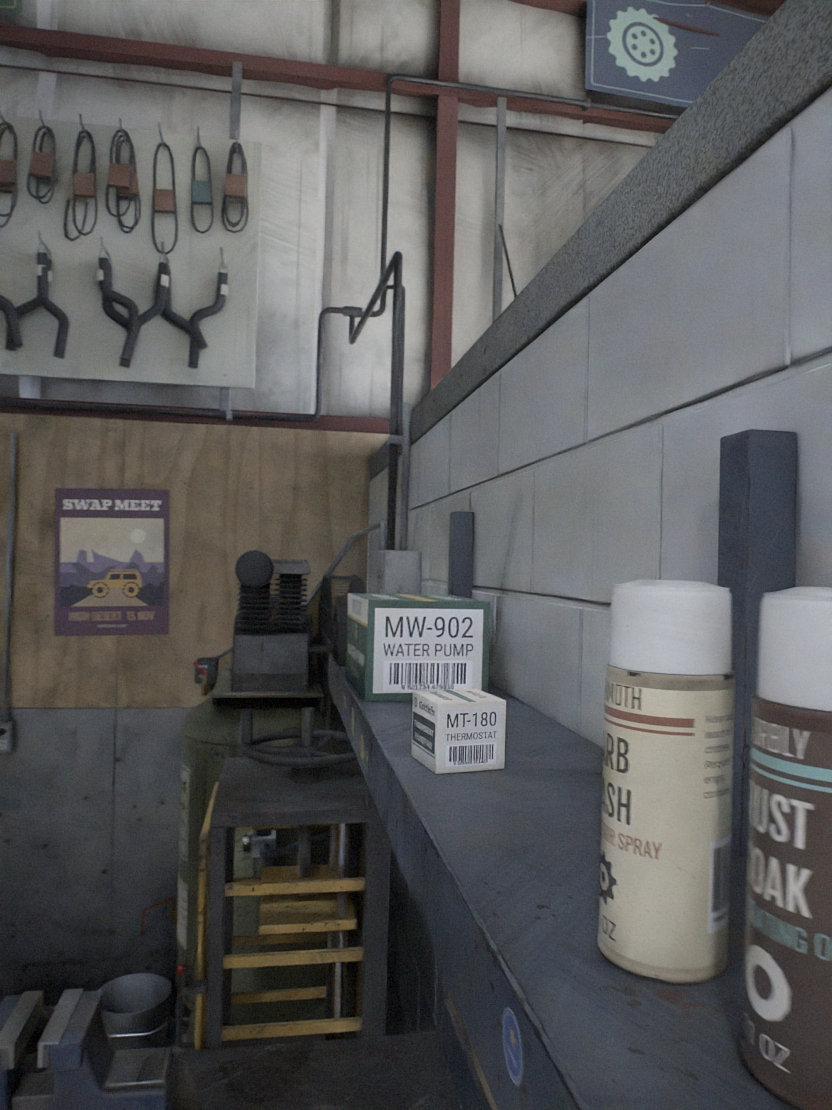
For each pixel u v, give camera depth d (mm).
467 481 1595
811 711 290
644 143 3792
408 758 812
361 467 3338
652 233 813
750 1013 312
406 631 1156
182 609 3198
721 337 677
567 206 3656
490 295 3534
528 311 1213
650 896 382
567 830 601
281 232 3418
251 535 3252
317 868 1945
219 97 3429
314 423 3303
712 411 687
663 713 382
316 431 3305
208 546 3220
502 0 3588
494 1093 346
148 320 3054
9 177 2992
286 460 3281
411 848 570
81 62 3315
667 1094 297
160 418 3189
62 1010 1222
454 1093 1359
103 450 3149
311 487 3299
